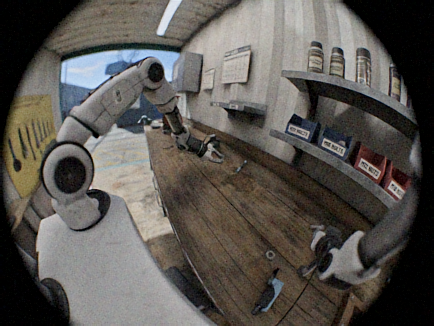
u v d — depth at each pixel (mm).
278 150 646
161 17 604
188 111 1681
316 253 155
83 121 111
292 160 566
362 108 179
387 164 99
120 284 81
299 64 370
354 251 52
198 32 1014
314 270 179
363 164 158
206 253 246
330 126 368
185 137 447
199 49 1061
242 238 291
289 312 100
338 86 179
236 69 722
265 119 671
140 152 2714
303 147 321
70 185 99
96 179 1563
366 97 113
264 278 189
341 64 155
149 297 80
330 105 337
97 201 187
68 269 51
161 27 755
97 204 181
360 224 224
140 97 5062
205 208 378
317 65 223
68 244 83
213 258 236
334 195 357
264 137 720
